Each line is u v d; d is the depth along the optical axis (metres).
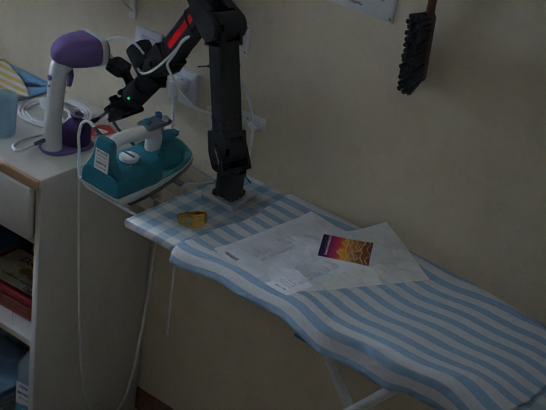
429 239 2.492
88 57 2.631
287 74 2.592
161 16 2.774
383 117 2.468
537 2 2.174
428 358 2.130
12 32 3.128
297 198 2.607
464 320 2.264
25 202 2.633
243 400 3.011
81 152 2.746
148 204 2.956
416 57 2.296
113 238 2.894
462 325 2.248
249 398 2.994
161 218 2.460
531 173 2.292
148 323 3.150
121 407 3.224
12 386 3.077
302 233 2.480
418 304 2.294
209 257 2.338
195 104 2.788
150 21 2.801
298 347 2.831
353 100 2.503
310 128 2.599
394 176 2.498
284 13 2.545
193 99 2.777
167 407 3.197
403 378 2.116
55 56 2.614
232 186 2.528
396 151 2.474
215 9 2.484
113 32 2.890
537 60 2.210
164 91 2.844
